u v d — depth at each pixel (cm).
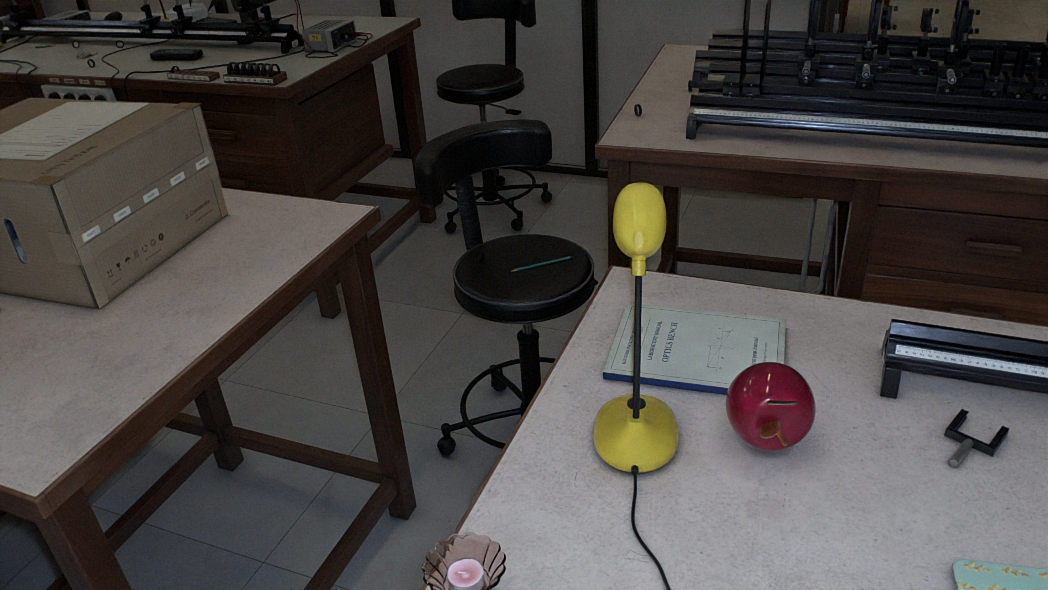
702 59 227.7
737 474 100.6
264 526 215.2
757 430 99.4
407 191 359.1
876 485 97.5
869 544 90.0
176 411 129.3
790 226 341.0
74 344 134.3
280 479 230.1
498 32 377.4
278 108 259.2
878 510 94.1
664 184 198.0
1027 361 105.5
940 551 88.5
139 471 235.8
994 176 169.3
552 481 101.5
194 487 229.0
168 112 158.3
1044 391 104.6
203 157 164.5
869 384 113.7
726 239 334.5
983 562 85.3
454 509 216.9
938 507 93.8
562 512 97.1
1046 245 175.6
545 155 213.8
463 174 211.4
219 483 229.9
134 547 210.9
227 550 208.8
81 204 136.7
